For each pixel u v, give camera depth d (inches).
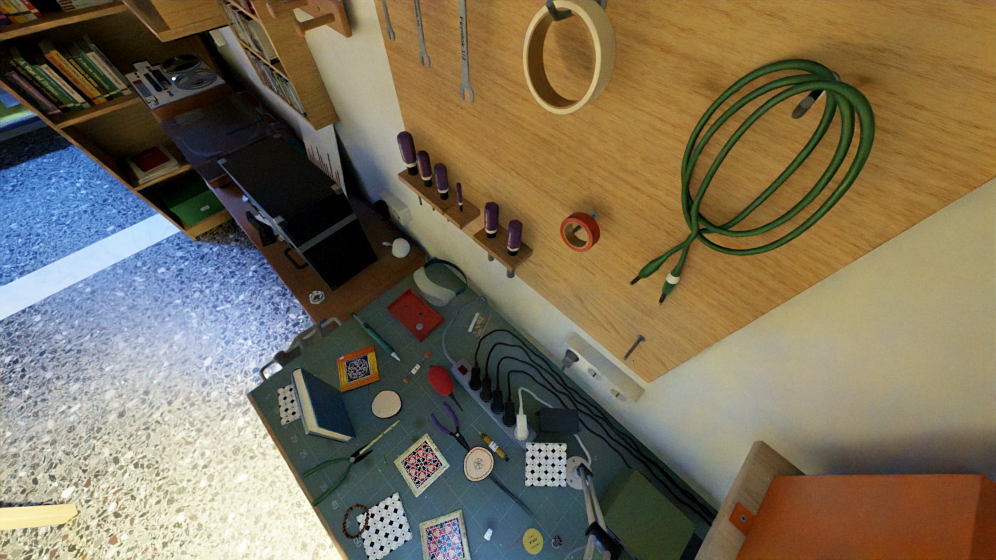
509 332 39.00
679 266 15.03
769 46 9.06
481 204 26.13
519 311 37.29
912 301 11.15
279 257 46.91
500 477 31.31
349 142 44.17
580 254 20.86
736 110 9.99
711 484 29.49
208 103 60.35
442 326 39.52
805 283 12.17
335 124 43.79
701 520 29.79
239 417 66.40
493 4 14.43
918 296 10.95
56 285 81.83
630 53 11.68
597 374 30.37
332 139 46.33
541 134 17.04
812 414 16.94
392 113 30.10
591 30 10.44
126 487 59.80
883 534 11.53
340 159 48.02
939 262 10.09
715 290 15.20
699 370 21.20
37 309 78.35
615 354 25.36
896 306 11.56
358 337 38.59
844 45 8.11
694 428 25.85
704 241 12.92
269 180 35.39
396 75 23.56
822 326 13.84
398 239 45.86
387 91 28.28
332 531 28.96
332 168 51.32
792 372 16.27
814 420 17.08
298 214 33.38
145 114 76.96
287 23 32.07
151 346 73.98
